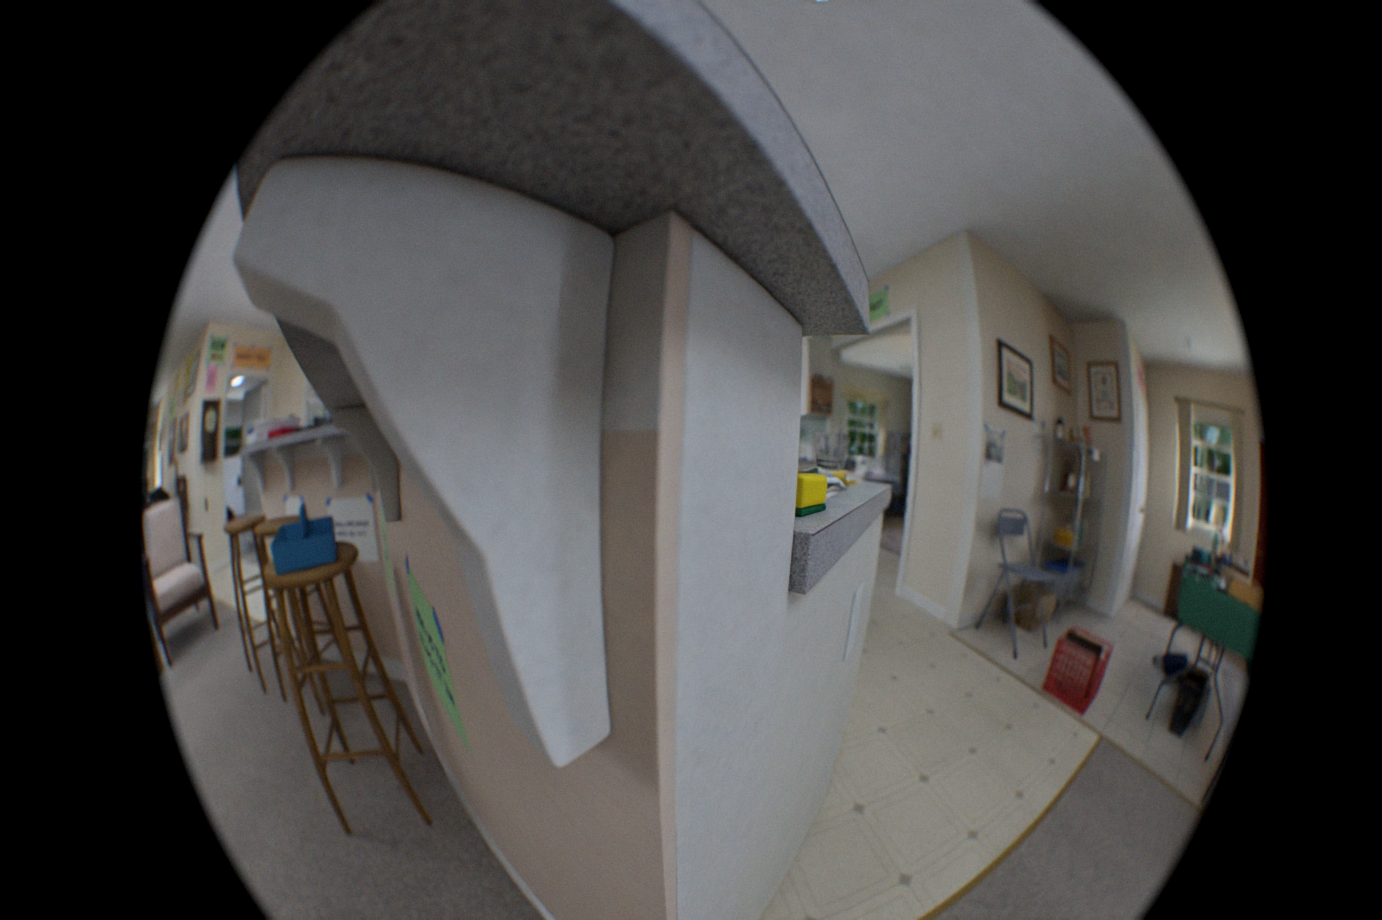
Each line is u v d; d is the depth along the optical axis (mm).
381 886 330
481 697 290
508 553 103
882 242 2168
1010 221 1279
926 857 632
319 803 405
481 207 72
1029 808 622
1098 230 737
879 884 596
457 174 61
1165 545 1429
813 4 433
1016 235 1372
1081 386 2025
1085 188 554
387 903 296
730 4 499
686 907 187
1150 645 1039
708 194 94
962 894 461
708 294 127
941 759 1003
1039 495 2079
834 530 289
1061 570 1895
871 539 643
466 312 79
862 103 932
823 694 450
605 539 137
